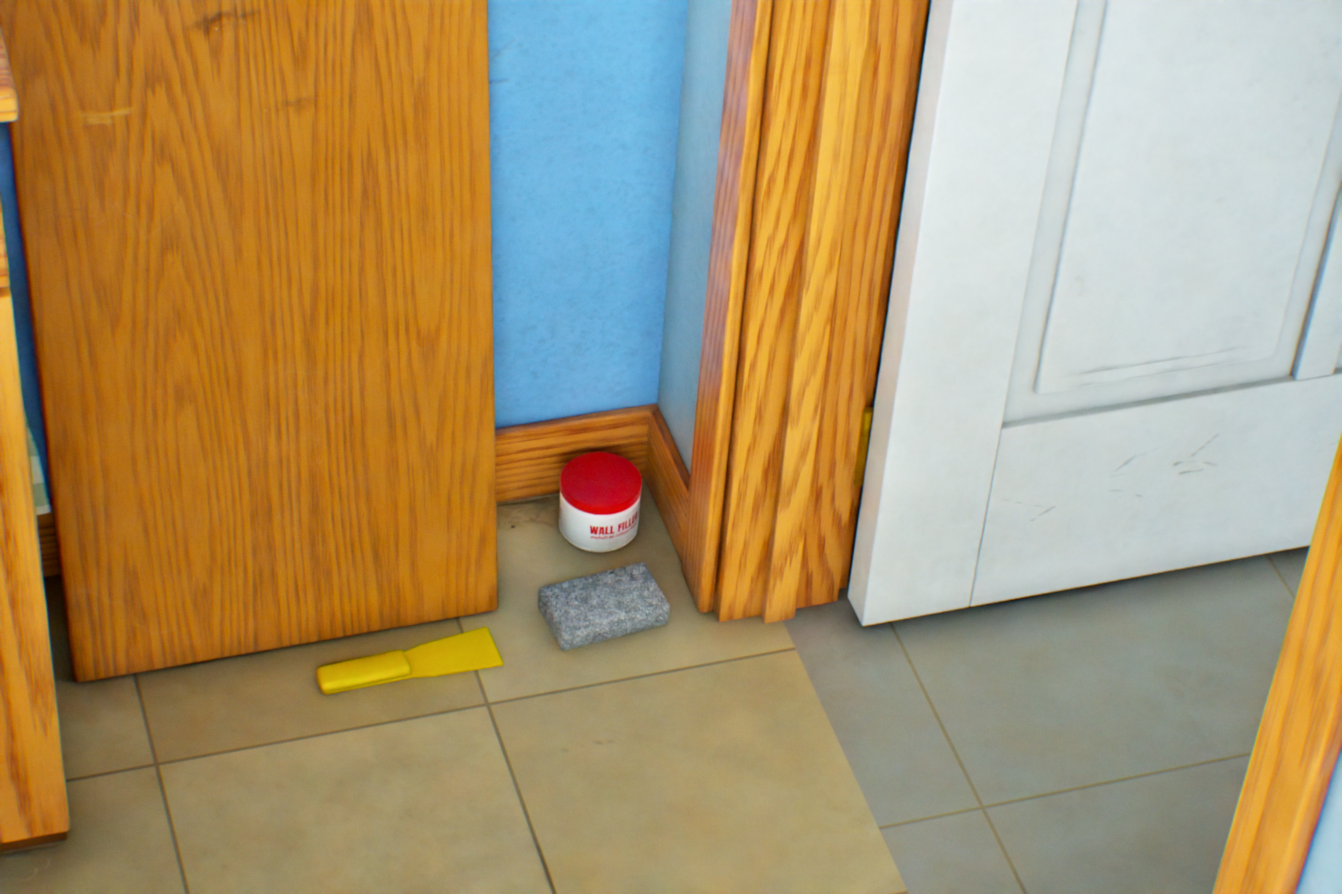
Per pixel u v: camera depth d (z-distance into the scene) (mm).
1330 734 1632
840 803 2685
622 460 2915
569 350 2858
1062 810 2695
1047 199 2552
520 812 2654
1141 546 2881
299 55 2452
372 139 2515
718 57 2565
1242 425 2808
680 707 2761
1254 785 1725
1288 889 1721
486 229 2598
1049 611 2885
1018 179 2514
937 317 2593
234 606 2736
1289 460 2863
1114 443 2771
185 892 2564
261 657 2775
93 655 2718
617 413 2921
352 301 2596
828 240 2546
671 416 2896
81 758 2670
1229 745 2767
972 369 2649
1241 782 2734
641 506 2959
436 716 2734
